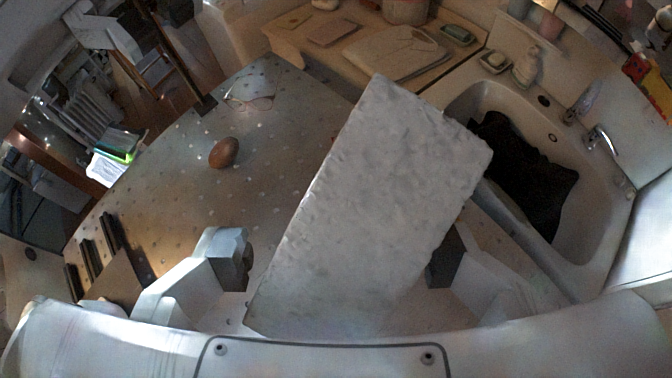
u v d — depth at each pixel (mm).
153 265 519
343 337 80
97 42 72
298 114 613
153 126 1830
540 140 727
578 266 512
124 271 481
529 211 688
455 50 767
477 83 724
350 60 747
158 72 2093
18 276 479
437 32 805
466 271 80
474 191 659
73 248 554
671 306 234
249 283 493
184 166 596
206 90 1888
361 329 80
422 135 67
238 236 88
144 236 544
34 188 1147
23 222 1735
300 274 75
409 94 65
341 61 772
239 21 856
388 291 77
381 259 75
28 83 60
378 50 733
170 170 597
